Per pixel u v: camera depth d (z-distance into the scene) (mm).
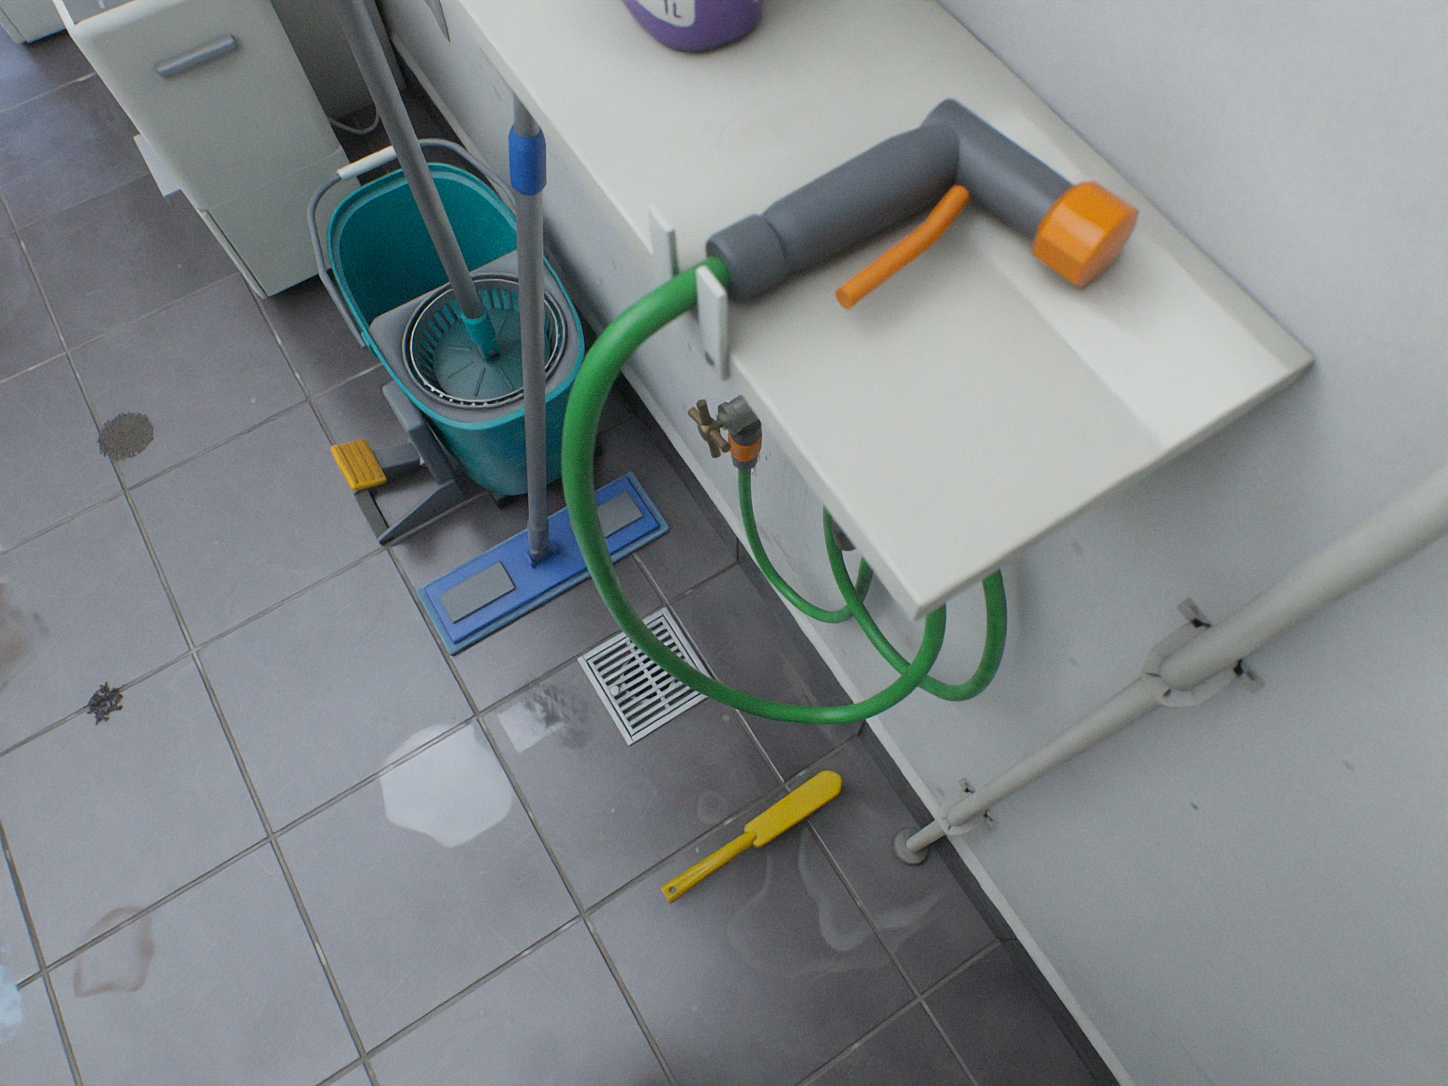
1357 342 339
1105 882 803
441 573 1386
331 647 1344
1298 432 382
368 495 1425
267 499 1439
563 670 1325
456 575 1363
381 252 1422
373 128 1727
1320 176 320
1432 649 379
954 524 330
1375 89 290
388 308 1483
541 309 923
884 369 356
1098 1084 1112
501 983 1168
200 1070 1136
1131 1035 948
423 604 1358
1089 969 957
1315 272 339
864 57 421
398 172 1350
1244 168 343
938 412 348
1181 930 720
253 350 1548
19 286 1607
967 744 933
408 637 1348
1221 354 357
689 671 671
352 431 1484
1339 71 297
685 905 1201
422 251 1468
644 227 385
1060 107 405
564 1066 1131
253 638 1351
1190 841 636
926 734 1035
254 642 1349
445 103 1603
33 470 1465
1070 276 356
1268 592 387
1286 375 353
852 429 346
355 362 1535
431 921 1198
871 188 356
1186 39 337
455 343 1278
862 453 342
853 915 1193
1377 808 456
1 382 1531
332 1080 1130
